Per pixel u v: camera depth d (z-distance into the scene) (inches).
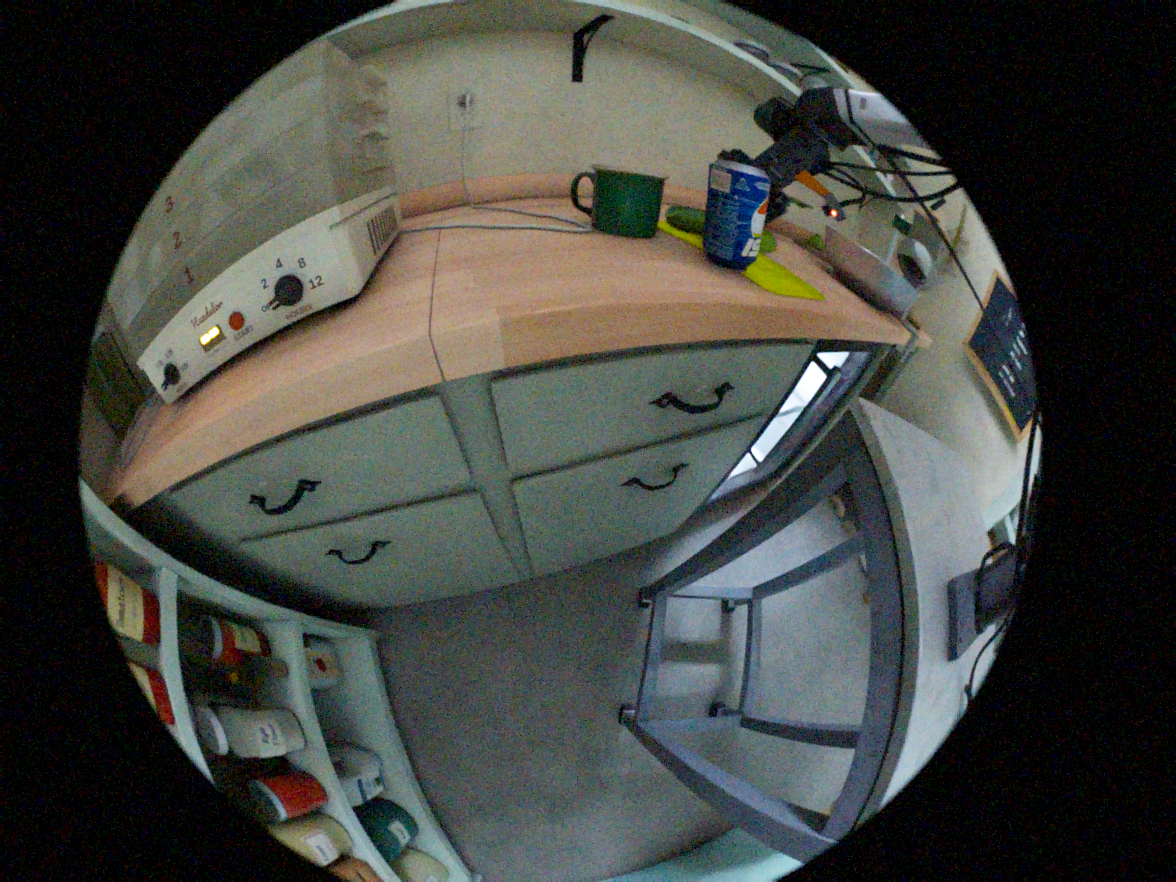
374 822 7.70
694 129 15.13
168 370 3.83
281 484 8.63
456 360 6.99
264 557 12.32
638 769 20.54
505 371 9.23
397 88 7.49
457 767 20.10
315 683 17.57
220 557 12.57
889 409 32.53
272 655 13.03
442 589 25.68
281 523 10.44
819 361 14.78
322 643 22.74
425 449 10.12
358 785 10.76
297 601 24.27
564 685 27.79
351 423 8.01
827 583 32.64
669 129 15.35
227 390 5.44
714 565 17.65
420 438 9.62
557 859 10.74
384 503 12.78
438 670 27.86
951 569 2.82
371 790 11.65
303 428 7.85
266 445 7.55
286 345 6.46
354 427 8.18
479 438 11.37
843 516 39.34
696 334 8.56
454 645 29.97
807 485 9.42
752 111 11.74
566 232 11.29
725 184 6.66
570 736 23.82
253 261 4.19
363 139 4.81
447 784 18.20
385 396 7.03
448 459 10.97
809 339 12.25
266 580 17.80
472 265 8.64
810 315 8.98
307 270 5.49
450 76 8.16
